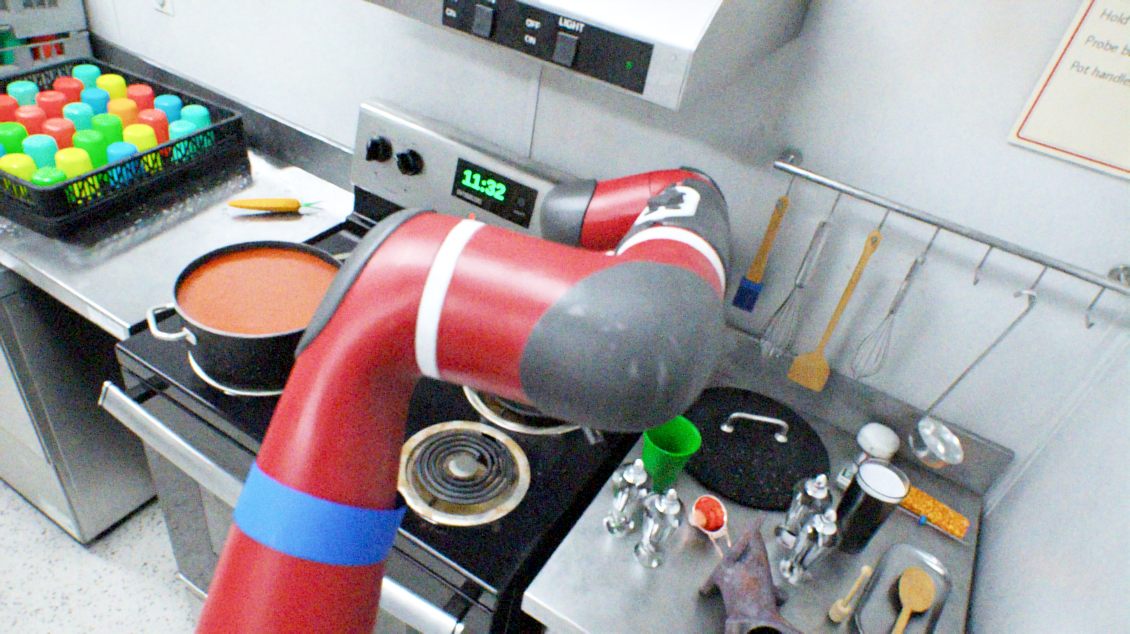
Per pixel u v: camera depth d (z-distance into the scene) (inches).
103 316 48.28
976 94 37.81
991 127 38.16
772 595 36.19
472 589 37.50
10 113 61.06
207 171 63.61
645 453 42.10
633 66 28.09
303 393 16.70
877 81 39.90
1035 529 38.79
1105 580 29.39
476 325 16.35
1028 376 43.09
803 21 40.22
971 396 45.42
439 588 39.26
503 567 37.88
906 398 47.72
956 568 42.36
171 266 52.94
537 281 16.36
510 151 53.15
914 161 40.82
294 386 16.96
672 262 18.44
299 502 16.38
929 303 44.07
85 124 62.08
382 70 57.52
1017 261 40.50
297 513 16.37
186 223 57.54
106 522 73.08
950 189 40.54
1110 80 34.58
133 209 57.96
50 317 58.53
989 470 46.34
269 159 67.82
